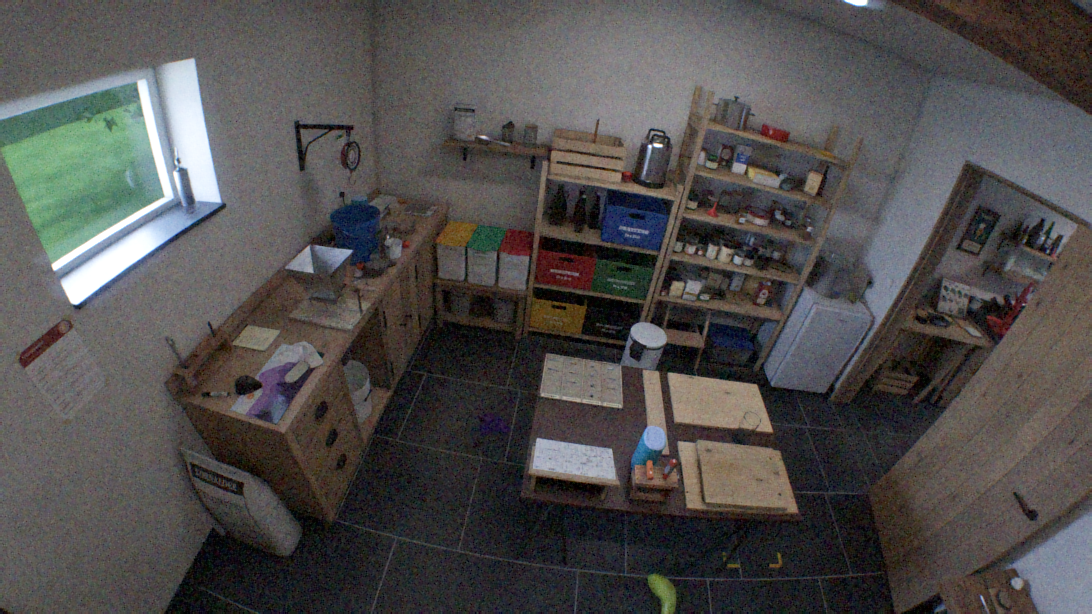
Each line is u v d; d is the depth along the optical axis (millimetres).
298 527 1793
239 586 1539
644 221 2719
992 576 1165
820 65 2241
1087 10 483
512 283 3063
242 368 1577
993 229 2576
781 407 3004
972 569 1291
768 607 1764
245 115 1562
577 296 3472
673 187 2748
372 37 2470
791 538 2100
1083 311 1063
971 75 1648
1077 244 1122
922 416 3022
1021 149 1449
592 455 1548
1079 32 520
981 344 2634
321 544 1822
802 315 2829
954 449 1692
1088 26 504
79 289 958
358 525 1950
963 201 1987
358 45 2333
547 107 2686
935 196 2137
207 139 1377
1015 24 568
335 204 2573
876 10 1334
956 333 2676
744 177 2549
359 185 2851
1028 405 1276
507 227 3251
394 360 2556
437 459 2365
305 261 1843
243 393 1455
